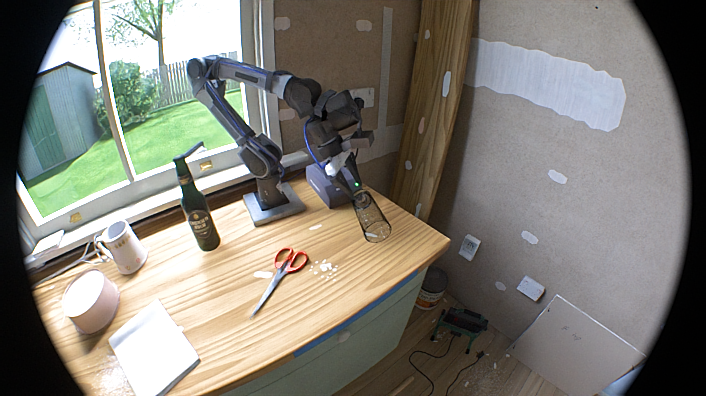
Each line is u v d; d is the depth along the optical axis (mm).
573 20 430
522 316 920
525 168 773
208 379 265
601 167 527
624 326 474
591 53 432
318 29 655
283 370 414
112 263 415
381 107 973
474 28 724
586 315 627
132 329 289
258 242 541
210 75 460
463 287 1198
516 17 581
